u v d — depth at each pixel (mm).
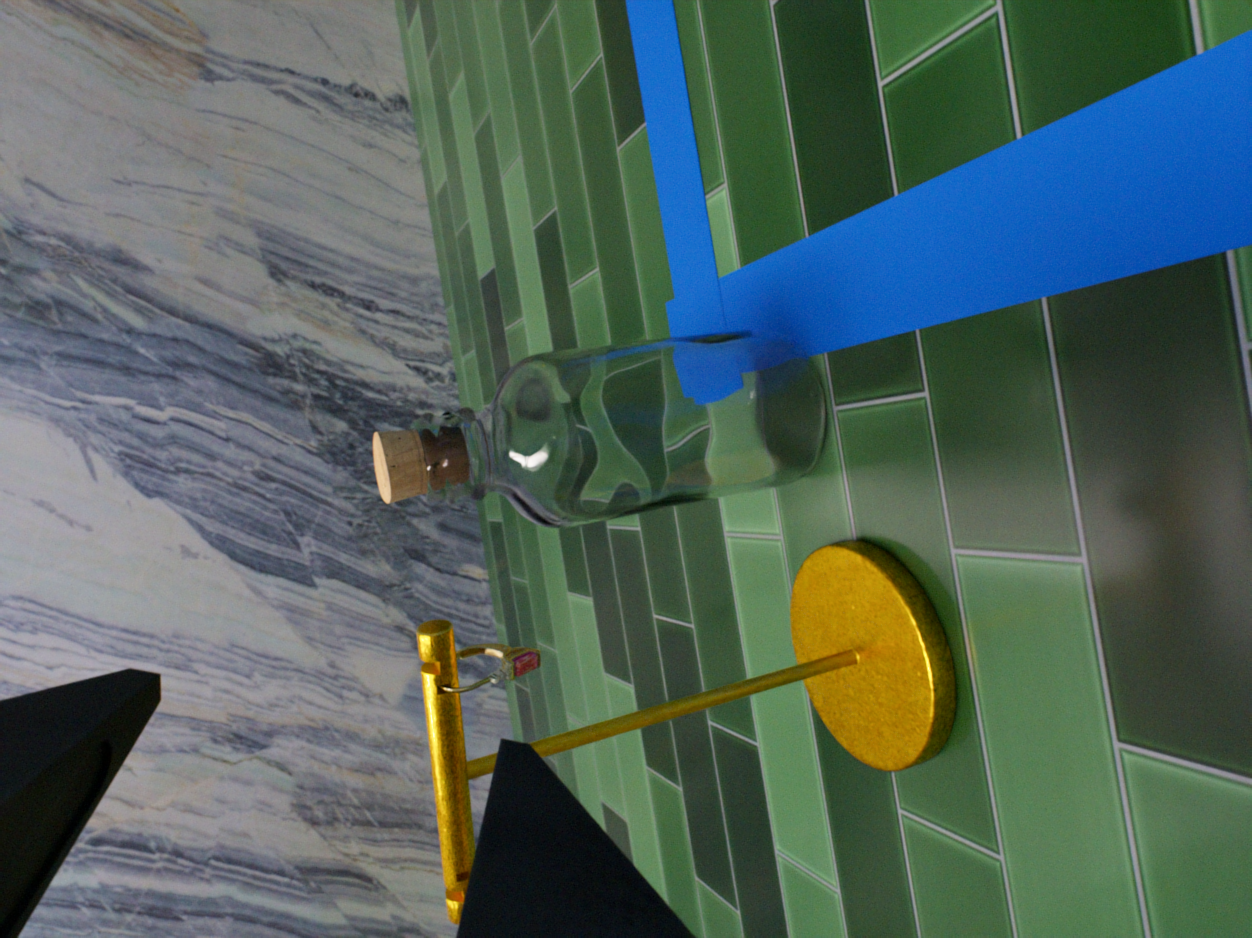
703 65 245
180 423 493
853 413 209
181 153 501
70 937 461
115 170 488
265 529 506
